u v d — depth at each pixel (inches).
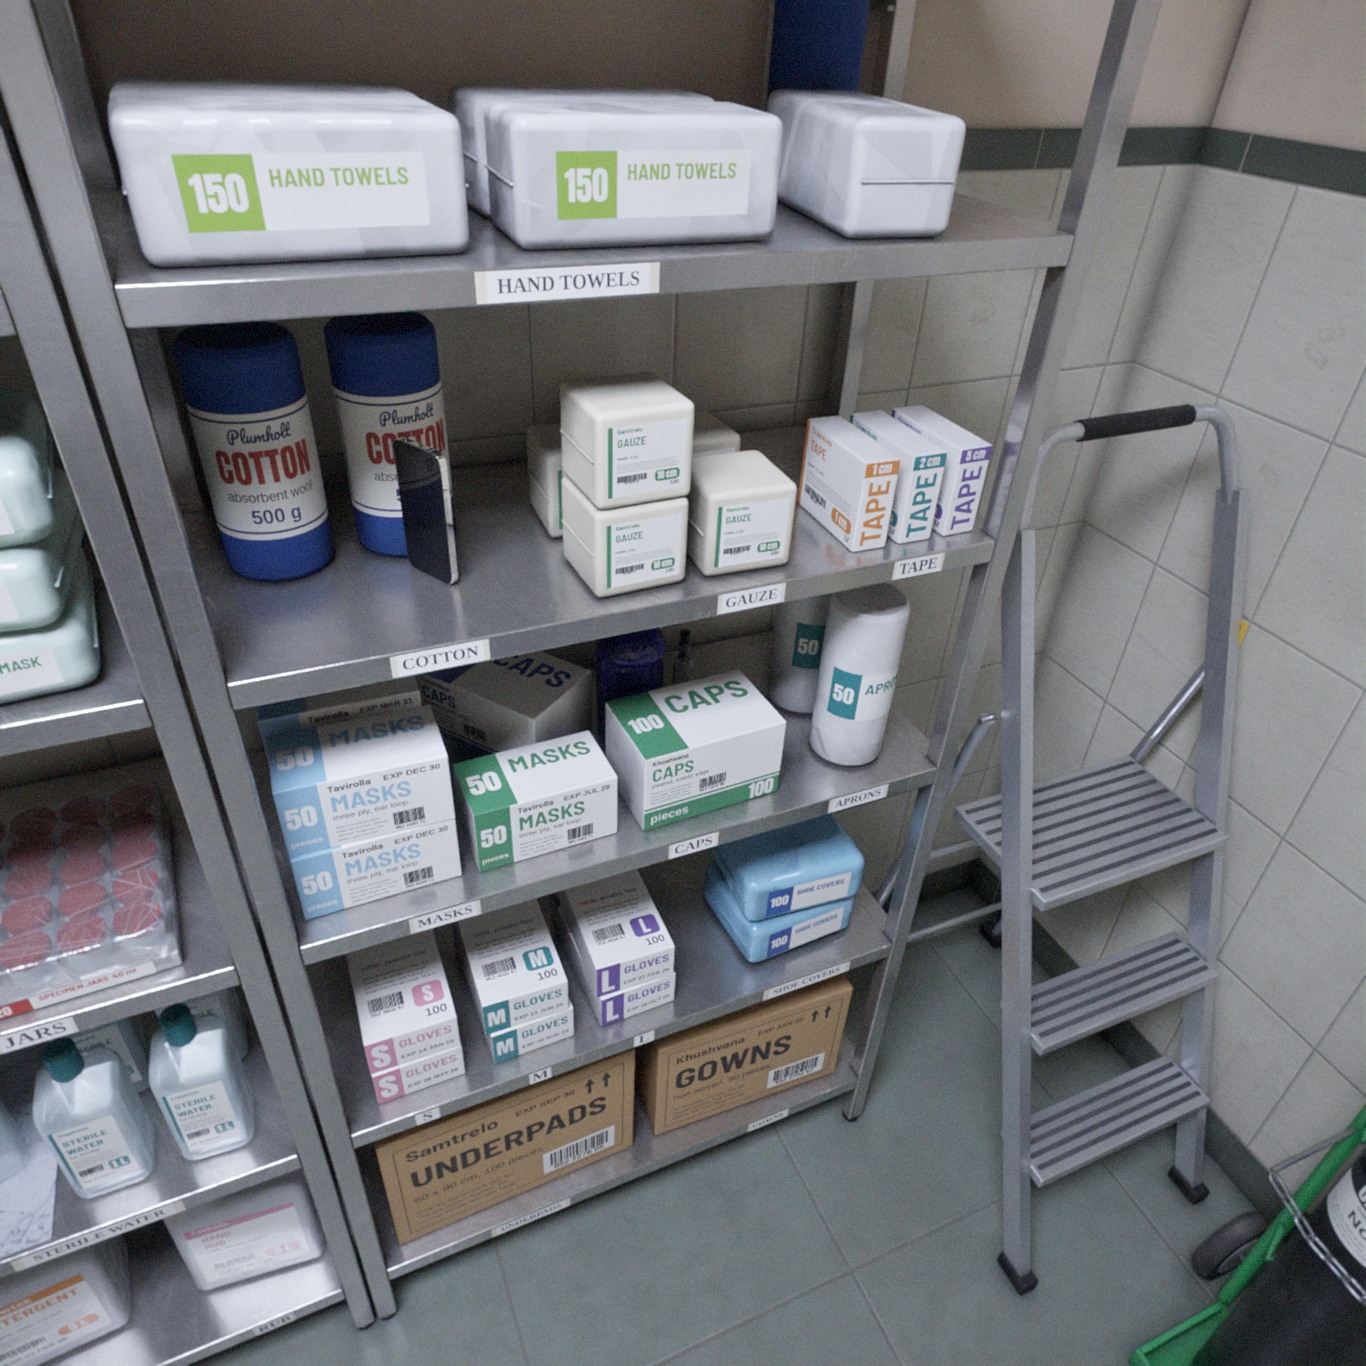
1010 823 57.18
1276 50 54.49
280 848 47.76
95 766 52.23
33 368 27.23
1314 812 61.19
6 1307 51.75
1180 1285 67.48
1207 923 65.52
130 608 31.88
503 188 32.43
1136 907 76.58
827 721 53.33
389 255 30.73
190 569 31.97
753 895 58.17
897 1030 82.67
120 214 33.89
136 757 52.89
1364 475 54.38
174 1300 58.63
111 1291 55.29
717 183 33.33
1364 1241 47.46
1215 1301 66.79
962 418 63.27
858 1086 72.94
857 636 49.53
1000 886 91.93
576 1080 60.01
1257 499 60.41
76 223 25.86
